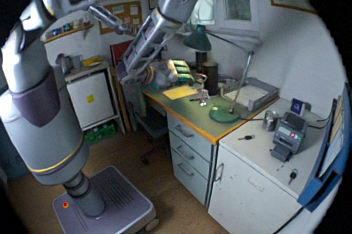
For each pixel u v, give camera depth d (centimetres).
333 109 47.3
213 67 91.6
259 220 57.6
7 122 34.0
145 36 44.8
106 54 199.6
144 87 126.3
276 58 88.7
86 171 153.1
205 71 94.5
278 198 45.9
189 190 117.0
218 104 93.3
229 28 121.8
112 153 176.0
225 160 68.3
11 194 107.6
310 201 28.0
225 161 68.6
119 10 178.7
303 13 54.2
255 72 109.2
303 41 64.8
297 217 38.7
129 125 221.1
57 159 49.5
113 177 111.6
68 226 72.8
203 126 76.8
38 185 130.0
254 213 59.9
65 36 156.2
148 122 136.6
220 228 95.3
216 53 135.3
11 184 121.1
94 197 79.4
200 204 116.2
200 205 115.4
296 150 50.4
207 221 102.3
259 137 65.3
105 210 86.7
